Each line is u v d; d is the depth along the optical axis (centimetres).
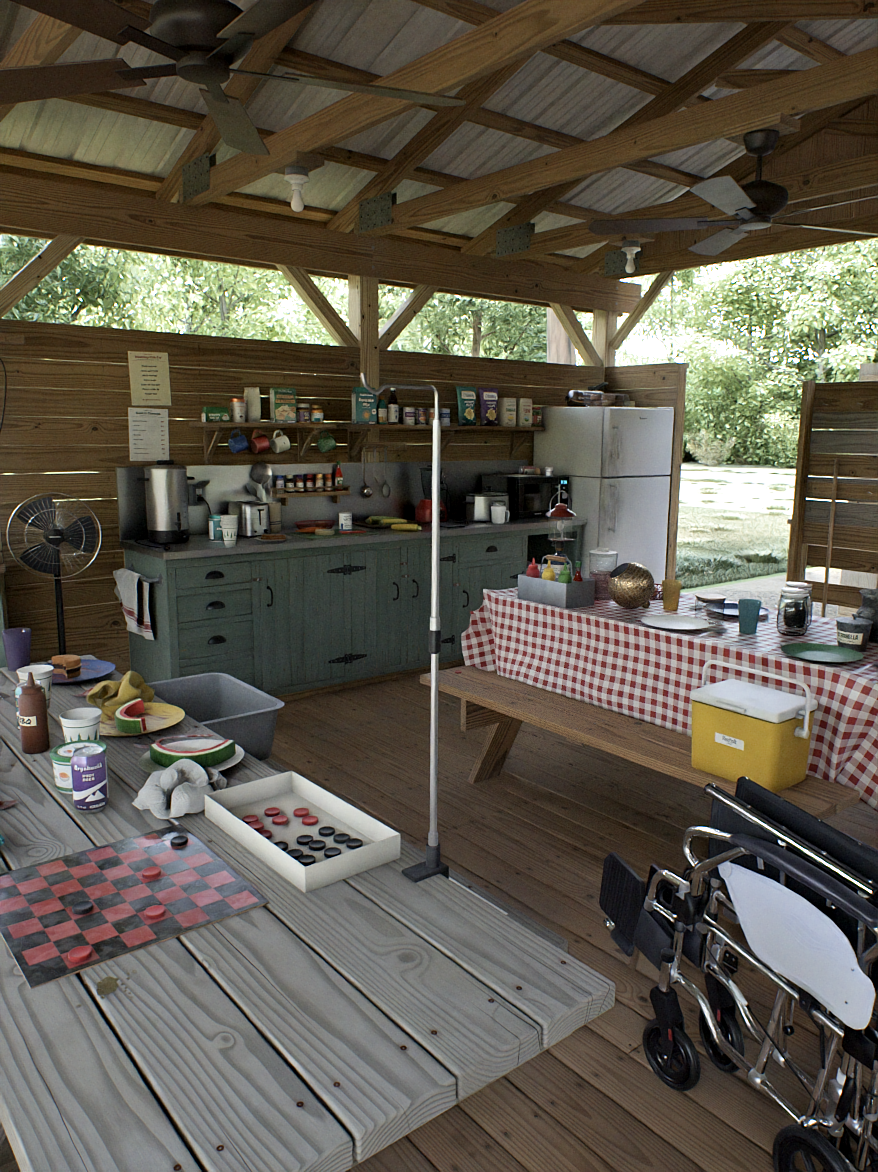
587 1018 118.2
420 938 131.7
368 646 512.9
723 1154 185.3
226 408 479.4
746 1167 182.1
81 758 170.8
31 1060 105.4
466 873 302.2
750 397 4164.3
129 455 468.8
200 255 491.5
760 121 329.9
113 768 196.7
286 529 529.4
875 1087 166.3
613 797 366.5
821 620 354.6
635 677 342.3
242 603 457.9
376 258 542.6
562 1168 181.4
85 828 166.9
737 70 462.3
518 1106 198.0
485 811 351.8
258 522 483.9
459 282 585.4
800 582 342.7
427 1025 112.3
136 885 145.5
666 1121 194.1
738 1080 206.5
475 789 373.4
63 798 180.1
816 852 164.1
